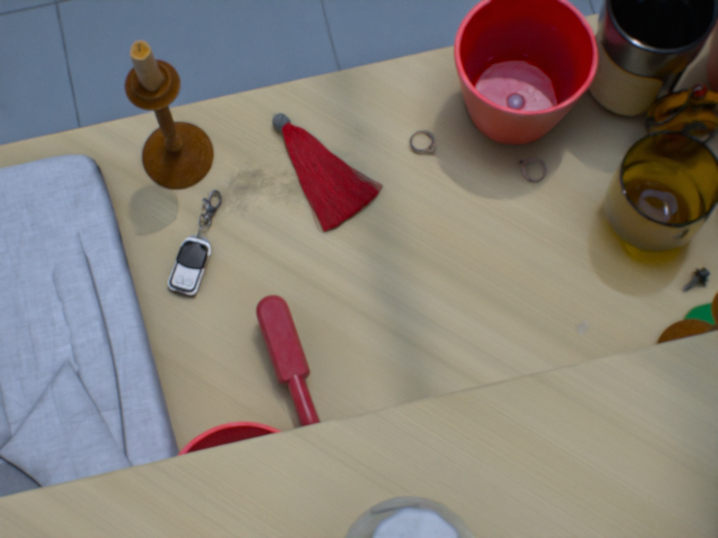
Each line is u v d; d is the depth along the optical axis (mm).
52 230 1027
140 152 1076
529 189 1060
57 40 1993
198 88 1966
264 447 582
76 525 574
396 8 1997
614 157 1066
